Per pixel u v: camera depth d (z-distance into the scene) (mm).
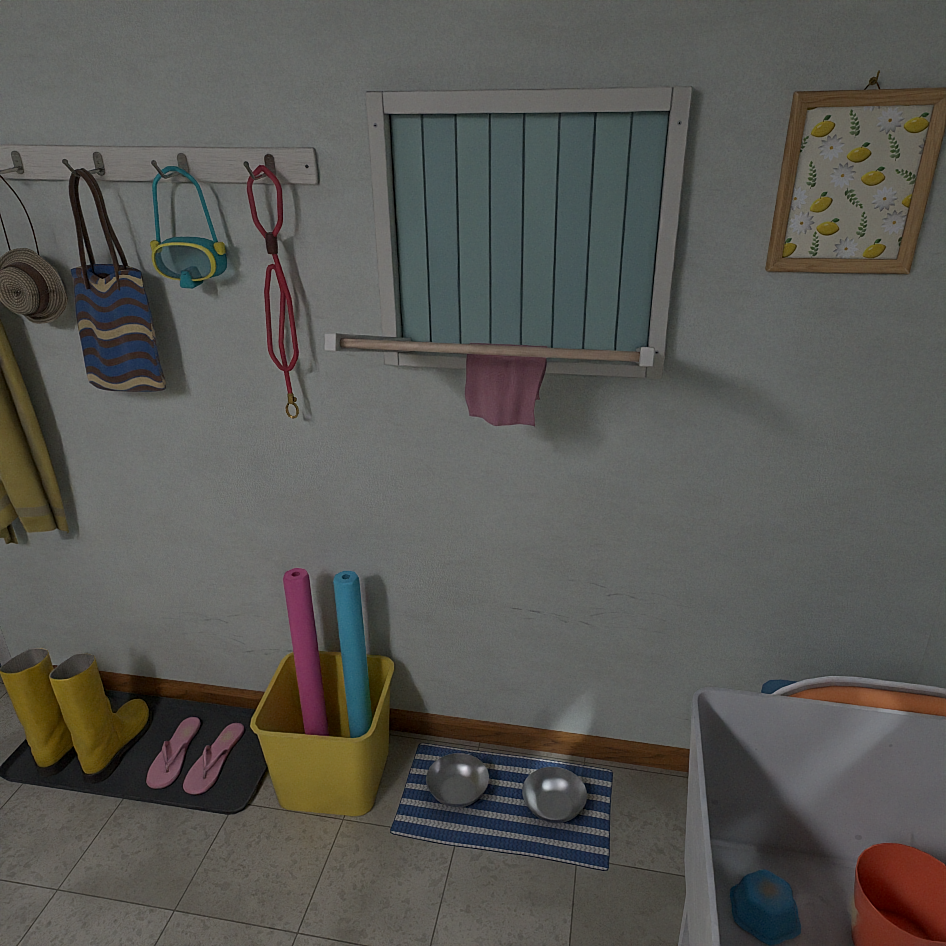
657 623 2008
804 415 1698
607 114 1506
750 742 1255
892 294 1558
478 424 1859
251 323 1858
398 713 2316
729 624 1967
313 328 1833
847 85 1421
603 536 1927
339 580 1960
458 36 1507
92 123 1722
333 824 2058
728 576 1908
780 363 1659
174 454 2070
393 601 2145
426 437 1901
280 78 1604
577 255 1632
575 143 1540
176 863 1967
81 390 2038
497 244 1655
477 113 1551
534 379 1525
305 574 1986
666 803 2101
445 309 1740
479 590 2072
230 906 1864
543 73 1506
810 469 1749
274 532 2120
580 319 1690
